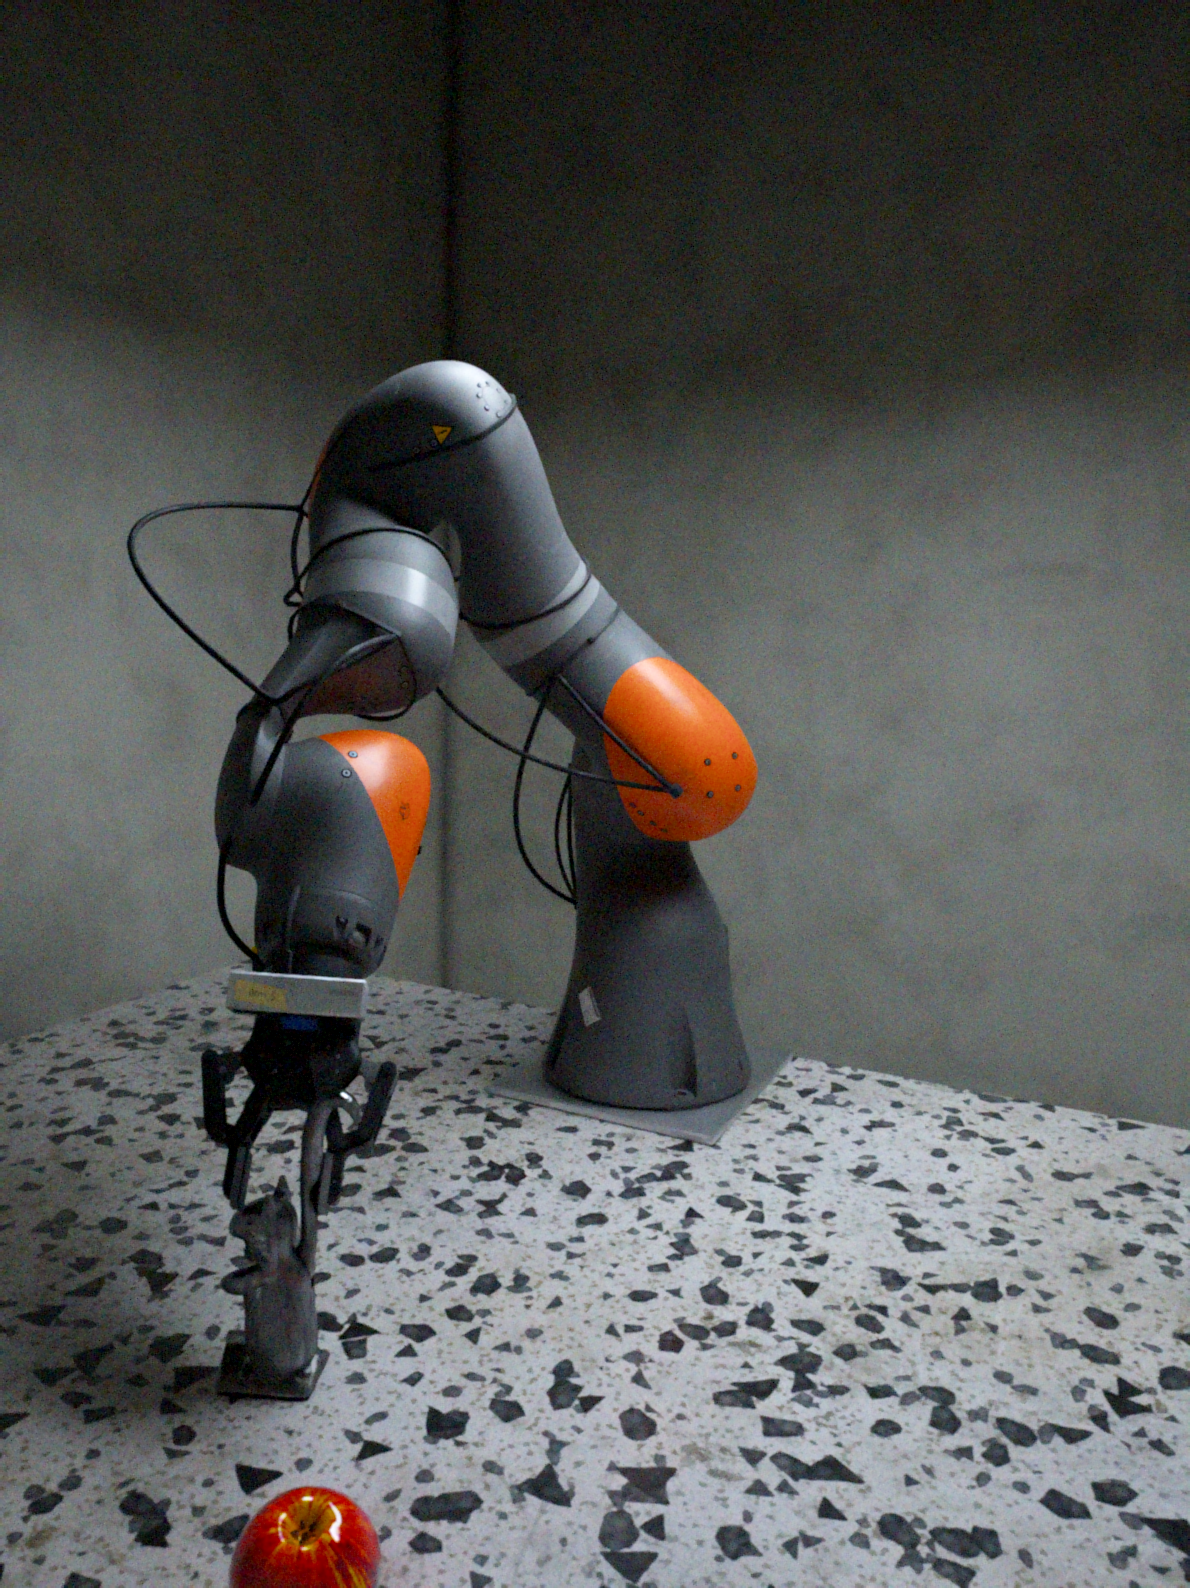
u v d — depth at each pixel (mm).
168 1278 883
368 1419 731
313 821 833
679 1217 1002
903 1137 1171
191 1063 1321
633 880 1249
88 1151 1092
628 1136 1162
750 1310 864
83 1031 1412
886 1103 1256
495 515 1043
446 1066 1336
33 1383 751
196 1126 1156
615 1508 660
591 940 1244
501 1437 718
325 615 921
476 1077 1305
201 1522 638
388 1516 649
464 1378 776
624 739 1137
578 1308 862
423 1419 733
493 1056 1371
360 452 1032
